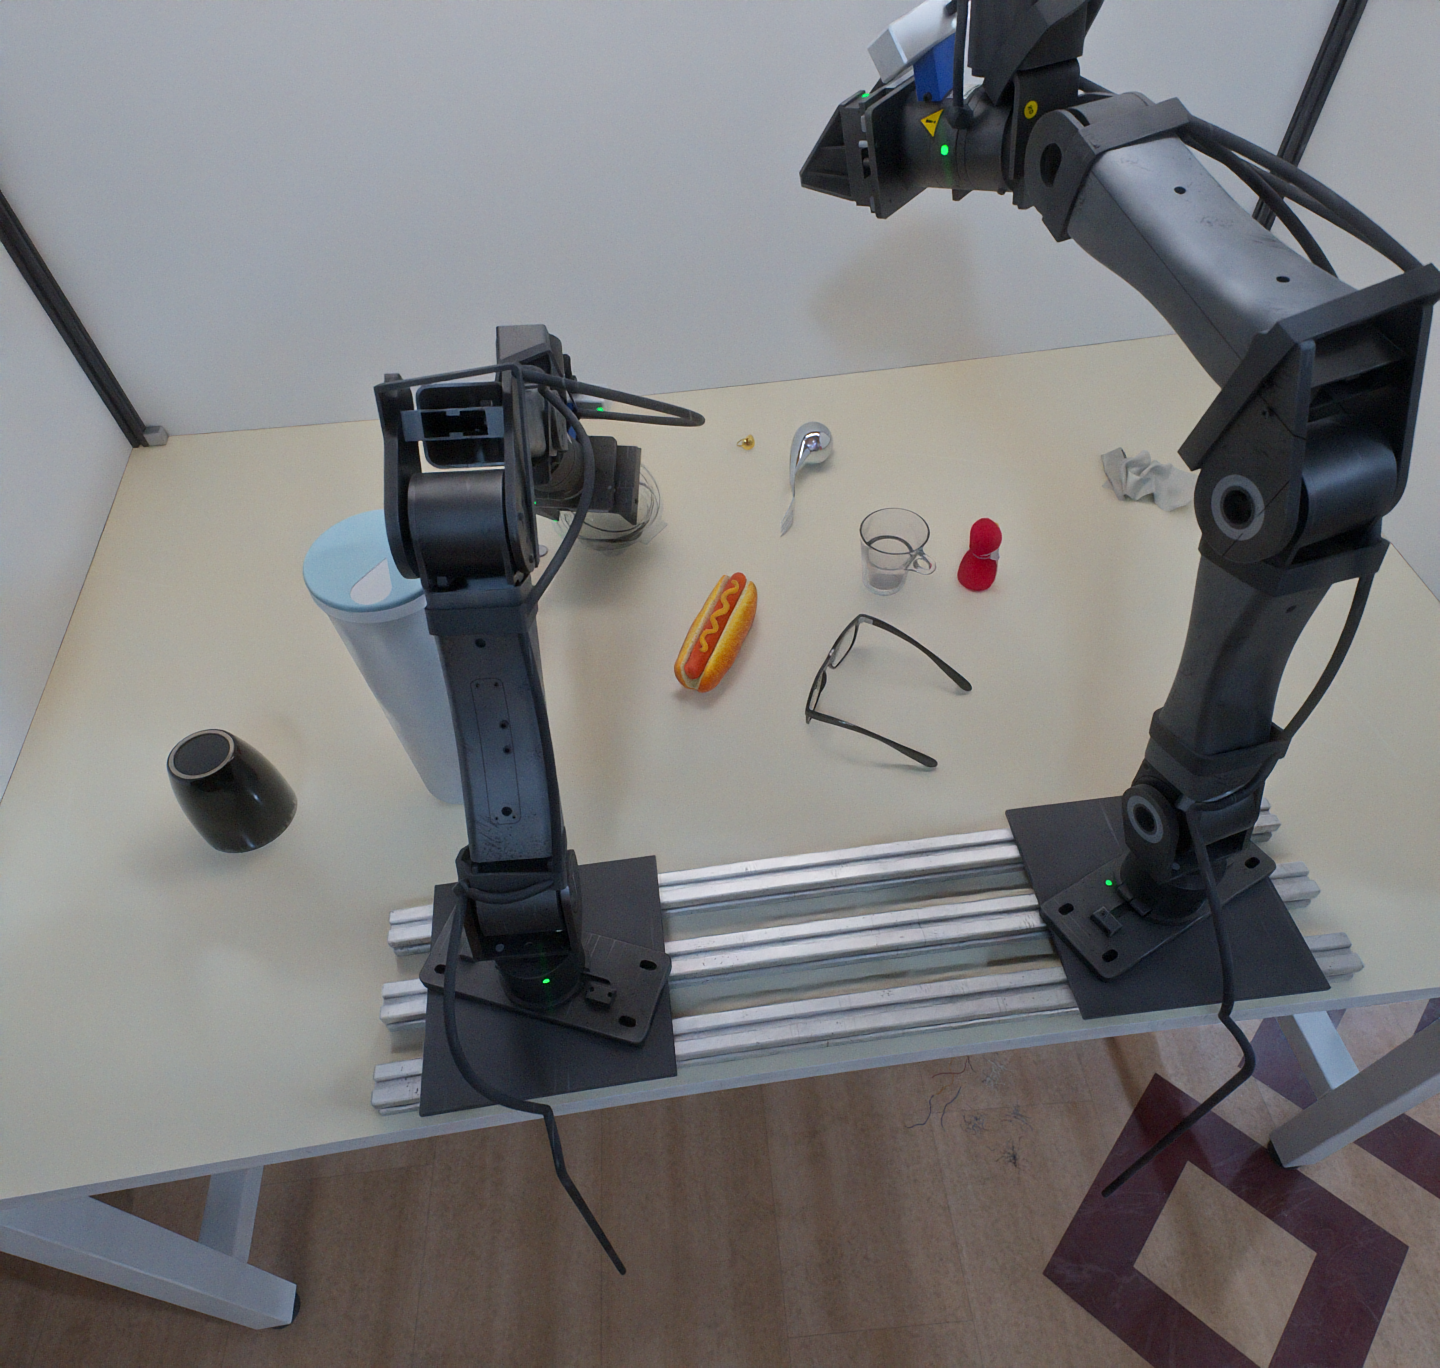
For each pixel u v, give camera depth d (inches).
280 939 33.89
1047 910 31.81
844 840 35.63
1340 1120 49.54
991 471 48.02
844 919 32.44
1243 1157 56.14
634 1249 53.92
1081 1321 51.62
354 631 28.96
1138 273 23.10
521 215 44.74
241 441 50.75
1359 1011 61.02
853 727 36.86
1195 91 44.87
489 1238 54.46
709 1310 52.17
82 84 39.18
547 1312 52.33
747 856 35.32
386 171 42.72
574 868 28.39
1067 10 24.21
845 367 52.96
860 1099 58.27
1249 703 26.08
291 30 38.62
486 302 47.59
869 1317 51.84
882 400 51.76
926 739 38.31
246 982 33.00
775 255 47.69
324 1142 29.87
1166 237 22.21
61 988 33.10
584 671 40.89
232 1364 51.52
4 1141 30.25
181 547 46.01
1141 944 31.06
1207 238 22.06
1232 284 21.12
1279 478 20.74
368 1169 56.77
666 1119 57.85
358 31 38.89
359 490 48.29
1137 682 39.78
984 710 39.11
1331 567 22.33
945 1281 52.73
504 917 27.00
